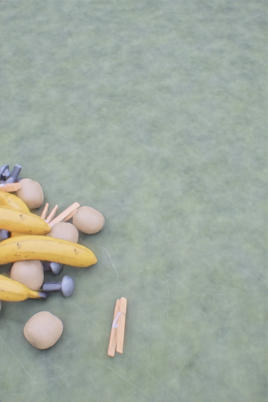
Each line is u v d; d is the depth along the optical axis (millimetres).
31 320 686
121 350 681
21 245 715
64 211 829
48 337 673
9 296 689
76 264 746
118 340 685
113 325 709
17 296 694
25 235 775
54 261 735
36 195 830
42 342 671
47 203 855
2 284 686
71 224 798
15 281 704
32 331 673
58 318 700
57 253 721
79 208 810
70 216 840
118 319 710
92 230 797
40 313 695
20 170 875
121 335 694
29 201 825
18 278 726
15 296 693
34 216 760
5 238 792
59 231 777
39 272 737
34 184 837
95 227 794
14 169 872
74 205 838
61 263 765
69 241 775
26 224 748
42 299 744
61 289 739
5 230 804
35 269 733
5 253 719
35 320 683
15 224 742
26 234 776
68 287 732
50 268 763
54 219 818
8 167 897
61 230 779
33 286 732
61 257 726
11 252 716
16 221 741
